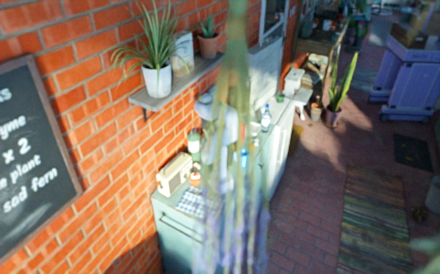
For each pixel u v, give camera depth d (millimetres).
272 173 2592
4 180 895
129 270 1706
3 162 879
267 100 2611
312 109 3900
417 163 3324
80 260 1313
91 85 1121
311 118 3985
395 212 2758
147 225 1760
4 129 857
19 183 942
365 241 2505
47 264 1150
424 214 2709
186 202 1652
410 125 3953
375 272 2286
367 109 4264
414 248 2469
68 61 1008
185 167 1732
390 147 3561
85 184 1223
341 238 2520
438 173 3209
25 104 894
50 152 1015
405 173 3198
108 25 1122
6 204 920
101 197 1332
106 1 1086
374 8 9158
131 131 1404
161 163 1725
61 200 1110
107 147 1285
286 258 2372
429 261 2376
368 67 5479
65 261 1232
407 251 2434
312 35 4115
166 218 1741
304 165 3268
